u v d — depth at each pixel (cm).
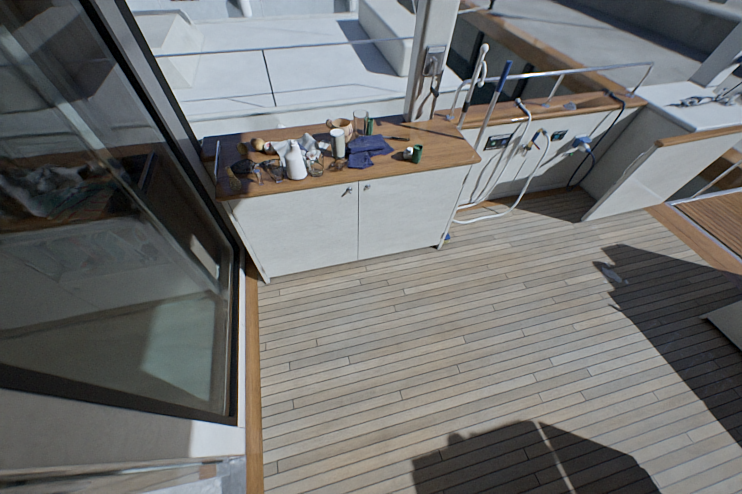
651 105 205.6
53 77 113.2
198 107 325.3
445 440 145.5
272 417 150.3
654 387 162.7
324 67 399.8
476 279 204.7
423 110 171.0
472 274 207.2
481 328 182.3
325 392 158.1
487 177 230.5
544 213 246.8
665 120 199.4
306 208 149.8
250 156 147.7
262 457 140.0
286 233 161.8
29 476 49.4
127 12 109.8
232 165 140.0
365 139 153.2
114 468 66.4
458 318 186.2
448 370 166.3
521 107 195.7
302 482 134.5
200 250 184.2
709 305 195.3
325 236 172.9
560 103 202.1
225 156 147.3
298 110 332.1
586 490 134.5
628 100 206.8
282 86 361.5
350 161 144.6
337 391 158.5
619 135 229.9
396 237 192.9
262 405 153.7
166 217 149.2
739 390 162.6
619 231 235.5
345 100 335.0
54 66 108.3
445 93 366.8
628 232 235.0
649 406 156.7
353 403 155.0
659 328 184.5
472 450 143.2
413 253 217.9
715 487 136.1
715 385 164.0
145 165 138.8
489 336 179.2
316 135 160.8
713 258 220.1
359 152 148.3
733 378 166.5
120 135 137.9
